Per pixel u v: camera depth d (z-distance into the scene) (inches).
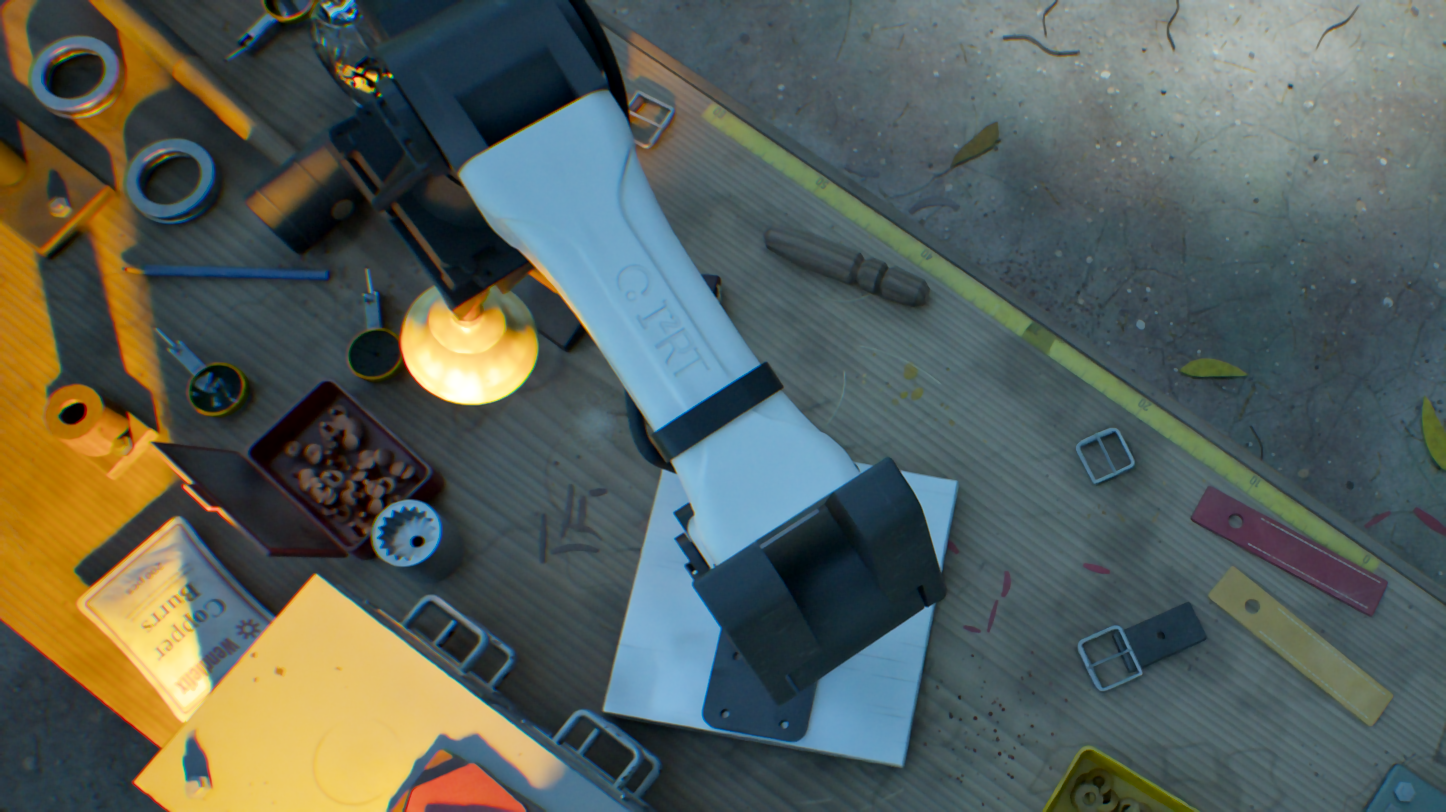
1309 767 39.78
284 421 38.10
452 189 25.38
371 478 38.64
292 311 39.95
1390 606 41.24
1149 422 41.86
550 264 21.01
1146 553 40.86
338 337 39.91
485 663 38.06
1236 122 81.83
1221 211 80.23
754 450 21.43
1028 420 41.50
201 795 31.18
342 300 40.20
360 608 32.82
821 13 80.76
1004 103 80.51
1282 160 81.51
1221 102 82.06
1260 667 40.37
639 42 43.31
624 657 37.88
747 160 42.66
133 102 41.04
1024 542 40.55
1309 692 40.33
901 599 24.40
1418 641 41.07
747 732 37.35
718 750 38.16
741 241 41.97
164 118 41.02
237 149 41.02
